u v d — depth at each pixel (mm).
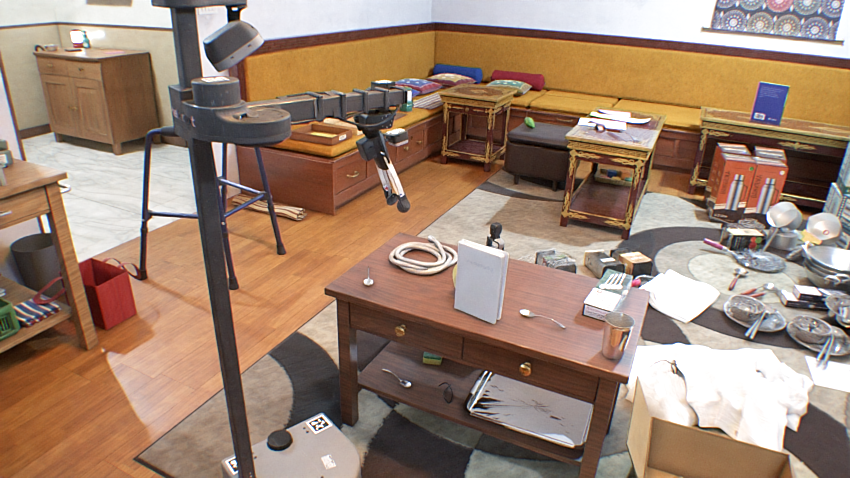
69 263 2115
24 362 2177
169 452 1790
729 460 1667
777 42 4735
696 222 3744
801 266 3182
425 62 5926
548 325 1557
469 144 4921
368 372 1957
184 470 1726
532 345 1468
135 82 4724
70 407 1962
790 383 2098
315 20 4327
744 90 4891
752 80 4834
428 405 1814
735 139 4001
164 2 988
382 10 5158
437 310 1610
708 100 5054
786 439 1917
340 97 1235
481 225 3576
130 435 1858
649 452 1774
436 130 4852
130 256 3048
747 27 4771
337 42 4495
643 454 1554
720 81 4953
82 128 4788
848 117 4602
